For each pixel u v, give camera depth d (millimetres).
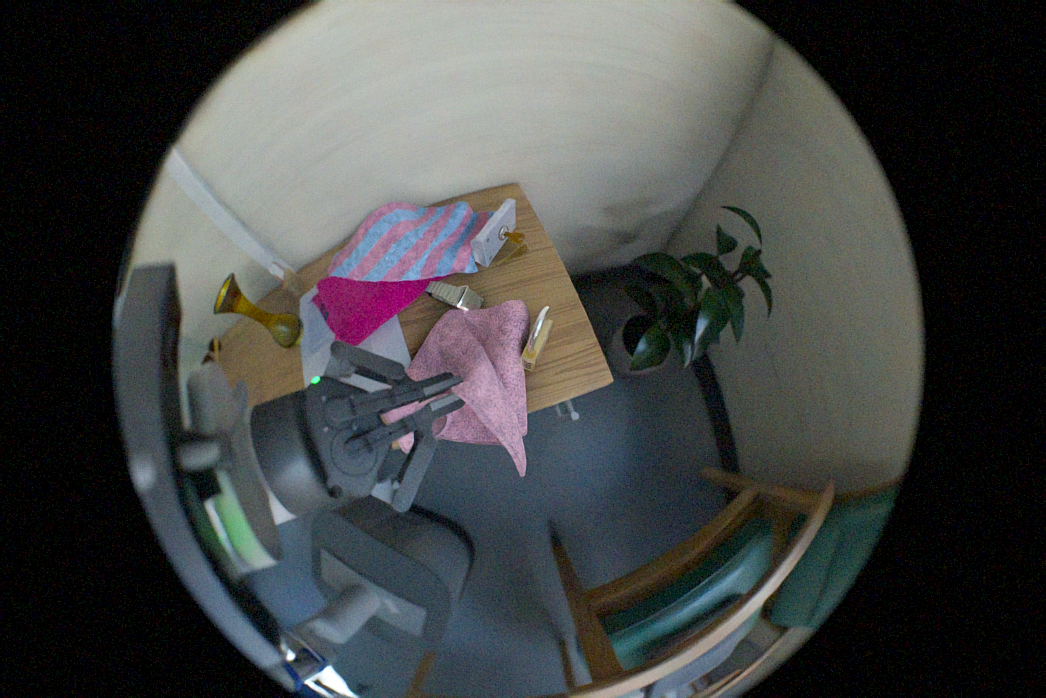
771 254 338
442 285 294
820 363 243
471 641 461
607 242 672
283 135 116
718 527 335
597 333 851
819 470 206
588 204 500
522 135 298
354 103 145
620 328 688
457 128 256
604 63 163
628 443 730
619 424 751
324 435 108
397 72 130
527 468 718
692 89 173
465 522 660
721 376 657
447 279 326
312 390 112
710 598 186
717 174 391
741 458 565
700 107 211
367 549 376
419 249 273
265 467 61
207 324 254
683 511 632
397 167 284
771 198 263
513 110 247
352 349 139
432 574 366
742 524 310
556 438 745
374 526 466
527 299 313
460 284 323
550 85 209
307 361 293
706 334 306
